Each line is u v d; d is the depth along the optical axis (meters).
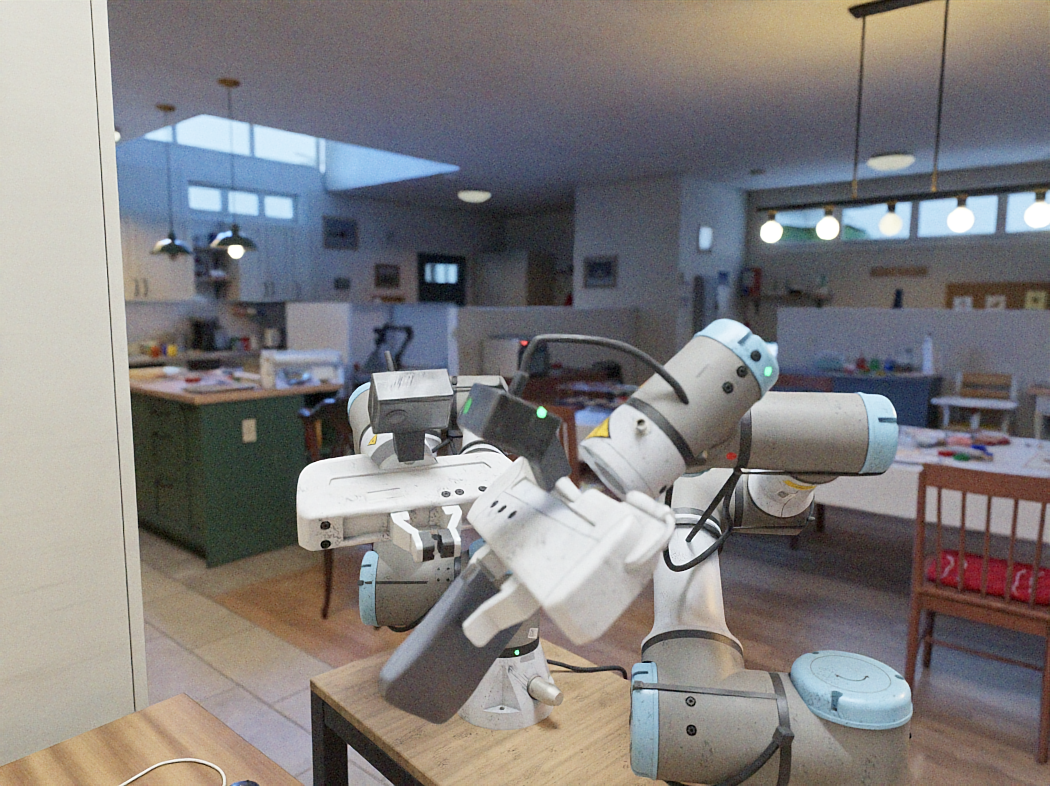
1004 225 6.447
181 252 4.547
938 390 5.268
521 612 0.442
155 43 3.420
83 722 0.934
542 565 0.423
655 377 0.501
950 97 4.260
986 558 2.253
